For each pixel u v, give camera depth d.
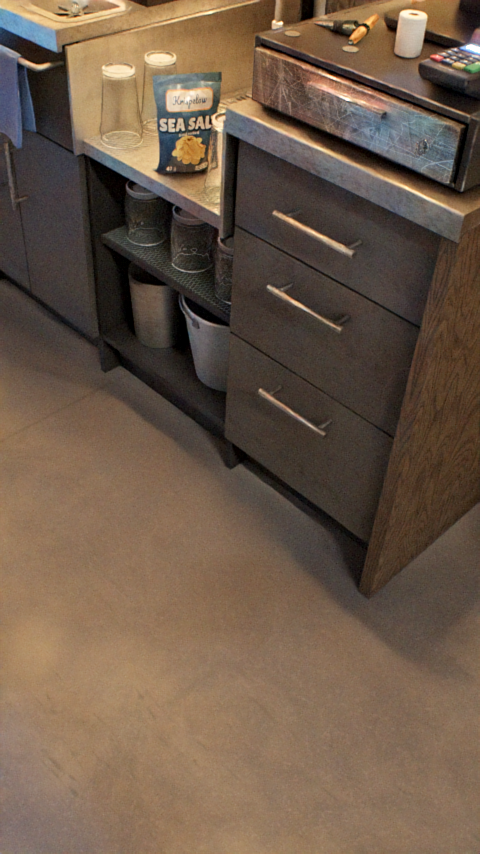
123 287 2.065
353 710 1.514
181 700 1.513
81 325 2.115
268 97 1.301
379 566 1.630
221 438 2.009
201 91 1.546
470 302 1.275
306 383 1.565
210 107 1.568
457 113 1.092
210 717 1.491
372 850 1.333
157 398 2.120
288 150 1.287
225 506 1.863
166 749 1.443
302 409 1.610
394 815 1.376
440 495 1.672
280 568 1.744
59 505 1.842
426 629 1.649
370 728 1.489
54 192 1.913
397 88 1.141
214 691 1.529
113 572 1.716
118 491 1.881
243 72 1.960
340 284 1.383
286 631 1.631
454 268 1.173
